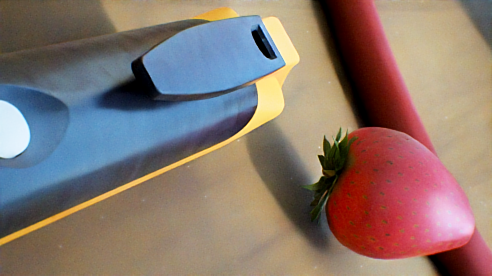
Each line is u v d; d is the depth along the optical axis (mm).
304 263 254
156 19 251
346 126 311
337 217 257
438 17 434
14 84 155
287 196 263
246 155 256
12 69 157
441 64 409
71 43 178
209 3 276
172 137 186
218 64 191
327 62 321
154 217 214
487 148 407
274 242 247
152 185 218
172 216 219
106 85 172
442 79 402
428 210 256
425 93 379
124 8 241
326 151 266
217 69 190
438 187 257
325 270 261
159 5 255
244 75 197
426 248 260
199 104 195
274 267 242
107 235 199
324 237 268
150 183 218
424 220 256
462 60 434
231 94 207
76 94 164
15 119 148
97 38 185
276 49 213
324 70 317
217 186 239
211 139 203
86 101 165
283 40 223
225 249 229
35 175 150
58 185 156
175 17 258
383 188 254
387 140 259
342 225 257
